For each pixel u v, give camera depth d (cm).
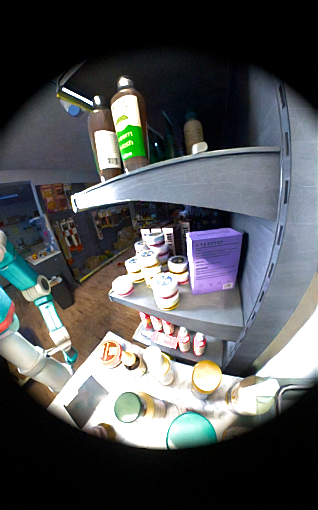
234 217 42.3
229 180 12.1
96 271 263.7
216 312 24.3
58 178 186.0
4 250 18.6
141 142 16.5
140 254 33.9
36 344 94.8
